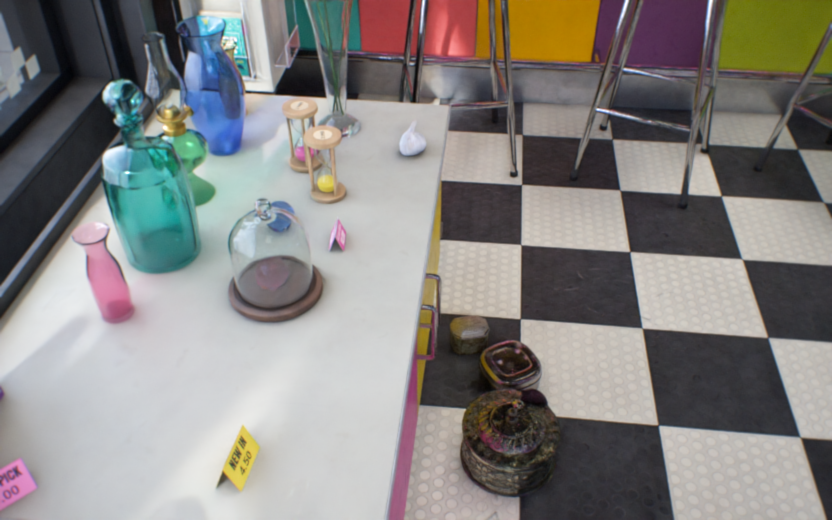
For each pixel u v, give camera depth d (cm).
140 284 130.1
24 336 120.9
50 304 126.4
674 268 211.8
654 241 220.7
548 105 280.3
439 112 175.0
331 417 109.1
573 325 194.7
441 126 170.3
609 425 171.2
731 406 175.7
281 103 177.3
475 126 268.9
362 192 151.0
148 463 103.4
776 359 186.7
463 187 240.7
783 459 165.0
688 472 162.3
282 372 115.5
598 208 232.7
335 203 148.1
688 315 197.9
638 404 175.8
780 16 254.0
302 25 271.8
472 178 244.5
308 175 155.3
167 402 111.1
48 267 133.3
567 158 253.6
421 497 157.1
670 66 255.5
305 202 148.3
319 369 115.9
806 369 184.3
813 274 210.4
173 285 130.0
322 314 124.9
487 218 228.5
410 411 144.1
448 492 158.0
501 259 214.2
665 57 266.6
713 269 211.6
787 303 201.6
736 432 170.2
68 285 129.9
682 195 230.7
